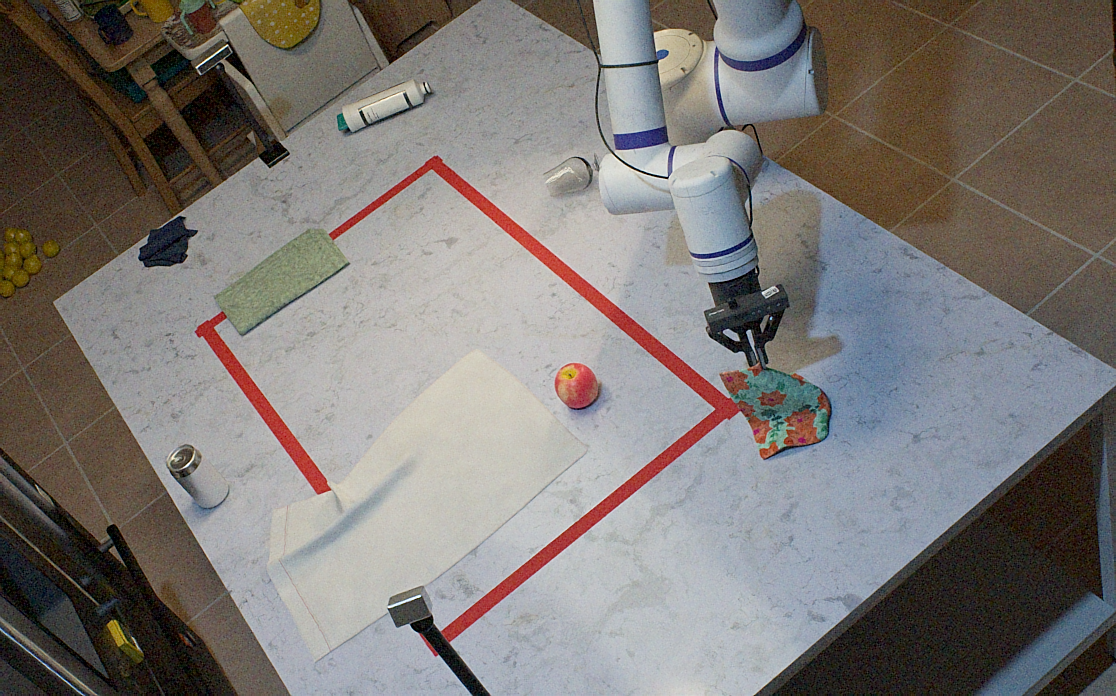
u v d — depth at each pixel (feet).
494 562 7.369
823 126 13.190
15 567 7.620
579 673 6.753
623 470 7.479
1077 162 11.809
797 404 7.207
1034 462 6.732
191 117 17.239
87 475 13.502
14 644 6.491
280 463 8.408
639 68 6.912
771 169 8.634
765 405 7.232
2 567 7.572
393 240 9.449
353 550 7.748
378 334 8.873
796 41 7.649
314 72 12.688
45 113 18.589
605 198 7.134
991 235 11.604
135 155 17.100
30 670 6.620
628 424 7.678
